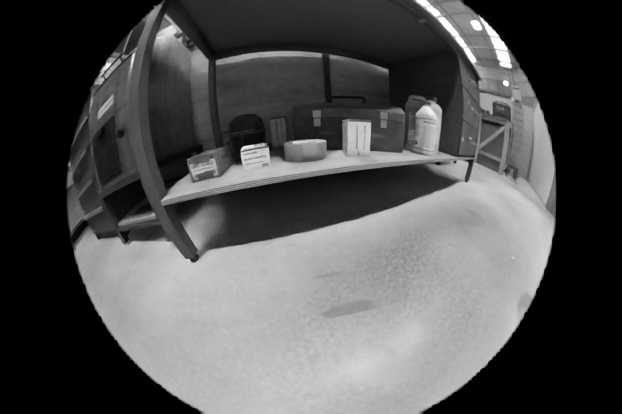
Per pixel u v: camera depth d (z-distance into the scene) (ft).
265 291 0.854
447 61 0.992
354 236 1.332
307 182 2.611
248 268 1.032
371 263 1.027
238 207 1.927
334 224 1.520
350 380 0.283
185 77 1.360
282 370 0.359
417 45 1.175
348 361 0.401
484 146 3.925
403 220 1.462
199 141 2.377
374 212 1.660
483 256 0.683
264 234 1.419
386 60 2.193
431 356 0.245
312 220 1.606
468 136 1.543
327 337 0.558
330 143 1.624
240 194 2.315
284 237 1.376
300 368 0.378
